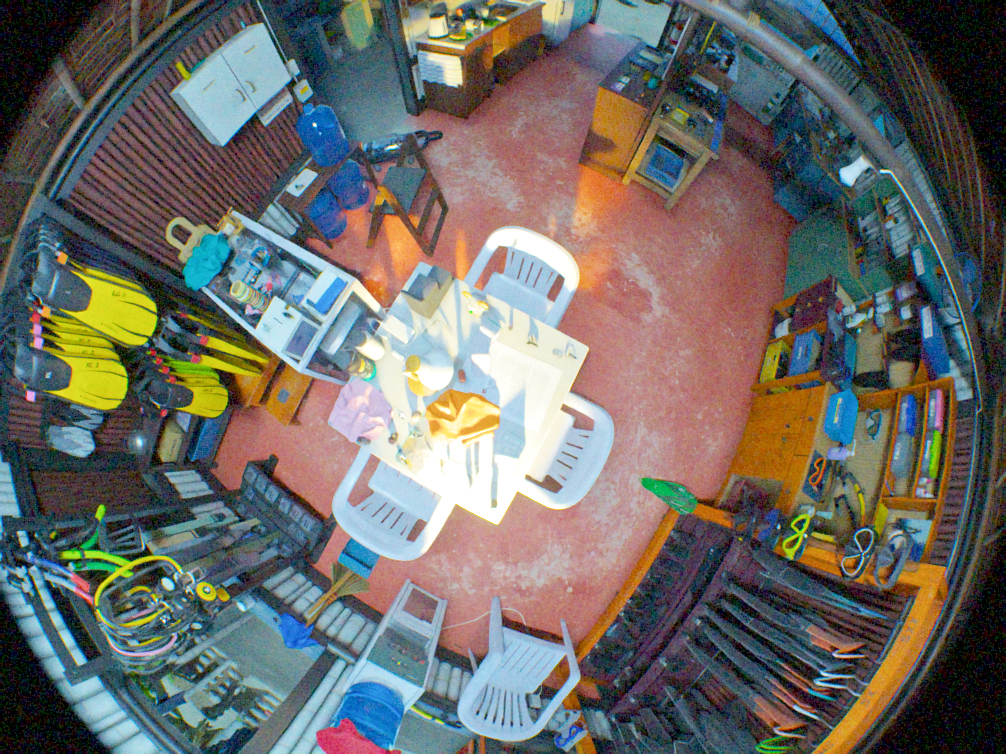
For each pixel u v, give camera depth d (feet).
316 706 2.854
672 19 7.681
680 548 6.176
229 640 5.944
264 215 6.042
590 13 9.372
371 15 8.180
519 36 7.175
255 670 5.796
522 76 9.034
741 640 2.923
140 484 4.282
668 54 4.884
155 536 2.860
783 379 6.066
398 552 4.446
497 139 8.427
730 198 8.293
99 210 2.125
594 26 10.075
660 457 7.052
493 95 8.808
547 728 4.403
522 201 8.049
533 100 8.777
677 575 6.303
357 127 8.593
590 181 8.198
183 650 4.695
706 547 6.118
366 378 4.753
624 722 3.932
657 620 5.787
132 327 2.295
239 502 5.873
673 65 4.054
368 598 6.475
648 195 8.171
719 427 7.155
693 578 6.274
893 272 3.448
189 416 5.539
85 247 1.657
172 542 3.078
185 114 2.747
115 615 1.006
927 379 2.191
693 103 5.636
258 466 6.935
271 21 2.697
